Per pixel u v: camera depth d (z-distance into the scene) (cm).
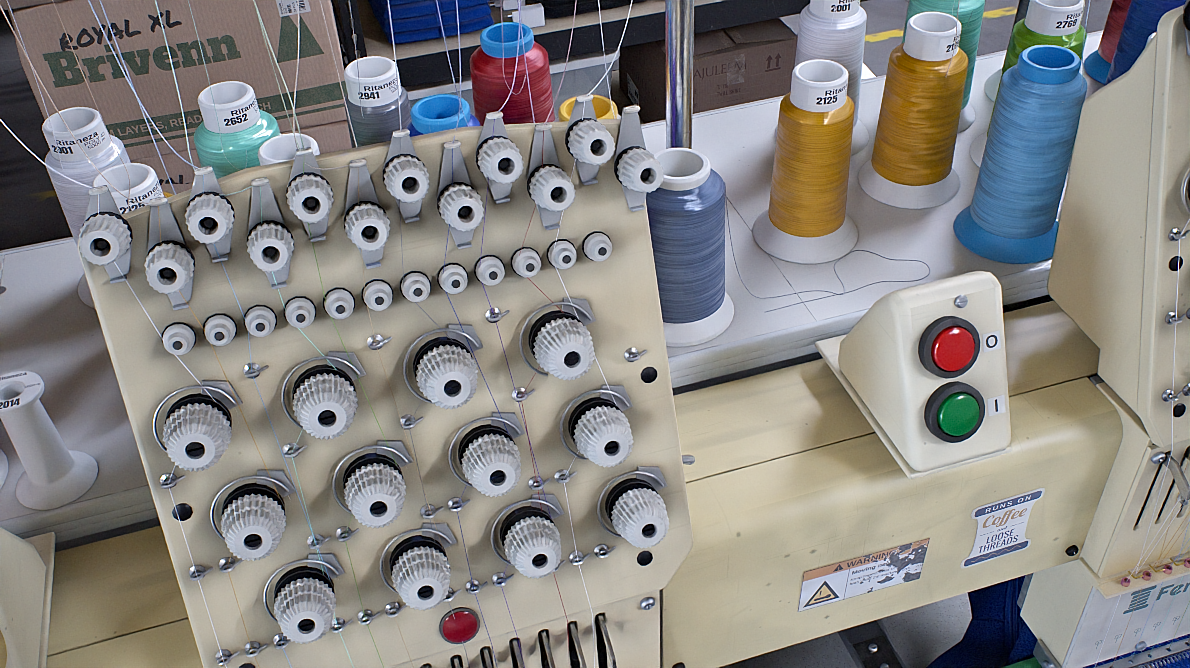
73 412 66.4
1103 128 61.8
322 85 218.1
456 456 51.7
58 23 196.7
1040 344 70.3
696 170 65.4
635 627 59.4
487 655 56.4
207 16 203.2
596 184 49.5
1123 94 59.7
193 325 46.8
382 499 48.2
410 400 50.3
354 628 53.2
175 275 44.7
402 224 47.8
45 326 72.5
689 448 65.0
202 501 49.3
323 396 46.3
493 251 49.2
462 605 54.4
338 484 50.6
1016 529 68.6
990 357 59.7
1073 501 68.6
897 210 78.2
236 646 51.9
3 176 334.9
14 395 58.8
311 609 49.0
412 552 51.1
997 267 72.9
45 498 60.7
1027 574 79.6
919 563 67.7
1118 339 64.6
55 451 60.2
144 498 61.8
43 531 61.1
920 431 59.7
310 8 208.3
